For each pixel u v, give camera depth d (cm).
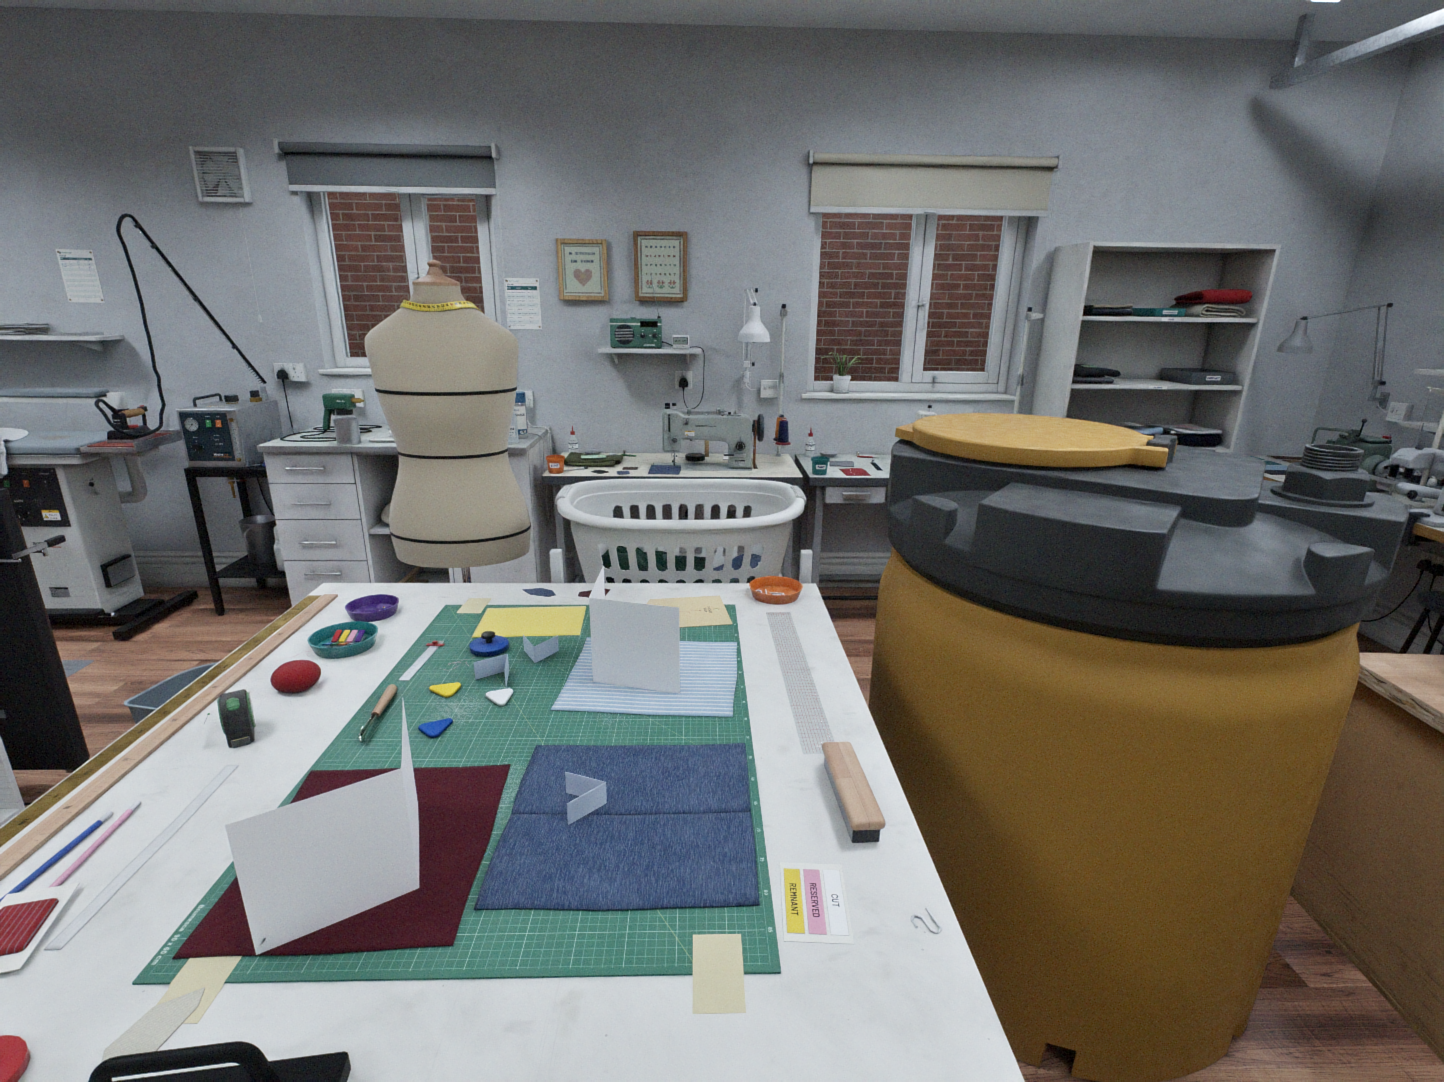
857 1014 66.5
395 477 374.6
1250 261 352.2
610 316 371.9
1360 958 180.6
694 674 125.8
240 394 378.3
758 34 335.1
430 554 179.7
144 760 101.4
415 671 125.6
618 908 77.1
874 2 306.2
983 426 172.0
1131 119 350.9
